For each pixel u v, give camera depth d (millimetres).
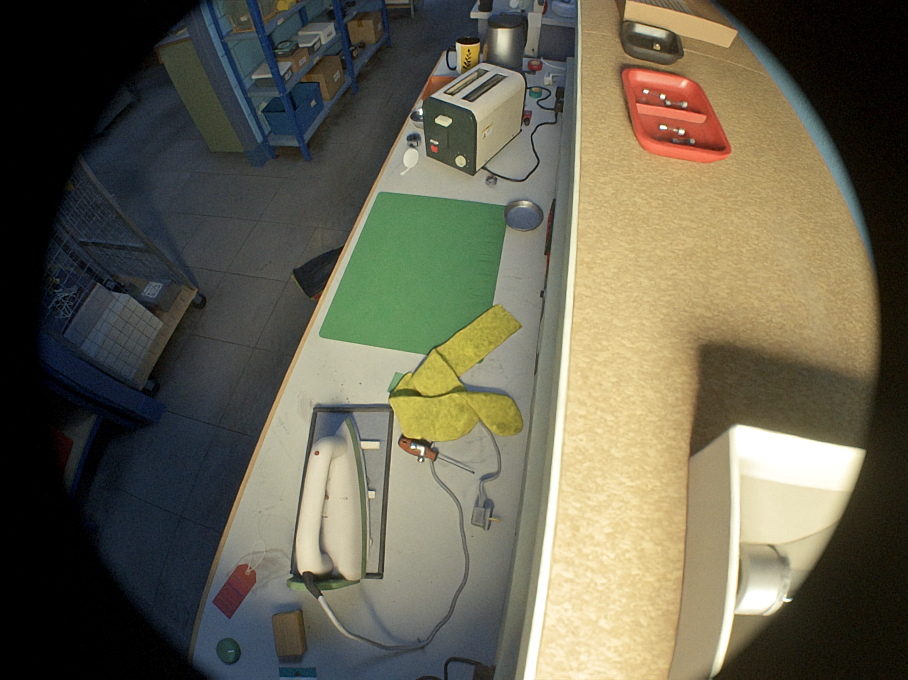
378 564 563
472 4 3817
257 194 2275
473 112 859
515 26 1076
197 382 1659
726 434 130
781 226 231
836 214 240
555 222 734
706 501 134
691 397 175
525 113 1133
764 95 324
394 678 495
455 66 1275
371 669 501
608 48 357
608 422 170
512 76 937
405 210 949
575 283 209
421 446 631
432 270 854
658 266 214
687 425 168
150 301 1646
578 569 142
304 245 2047
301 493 614
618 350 188
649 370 182
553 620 133
